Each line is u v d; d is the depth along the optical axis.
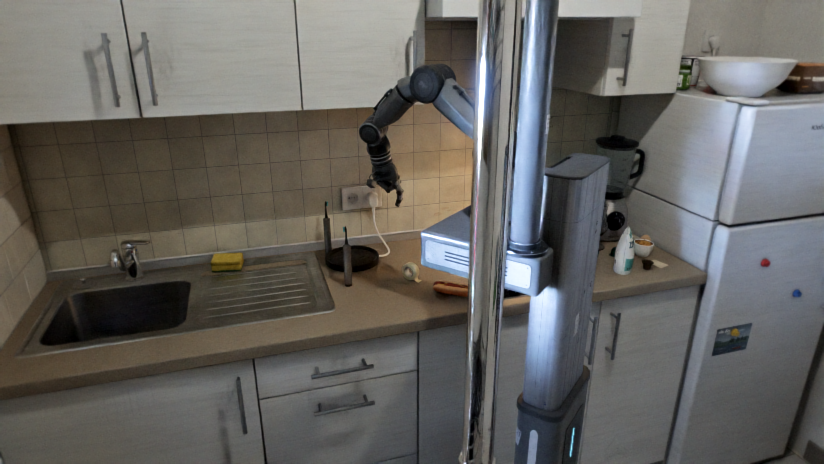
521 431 1.230
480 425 0.411
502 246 0.363
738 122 1.656
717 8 2.166
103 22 1.303
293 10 1.416
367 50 1.505
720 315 1.843
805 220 1.810
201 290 1.709
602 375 1.852
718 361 1.922
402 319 1.536
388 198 2.021
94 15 1.293
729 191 1.700
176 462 1.483
